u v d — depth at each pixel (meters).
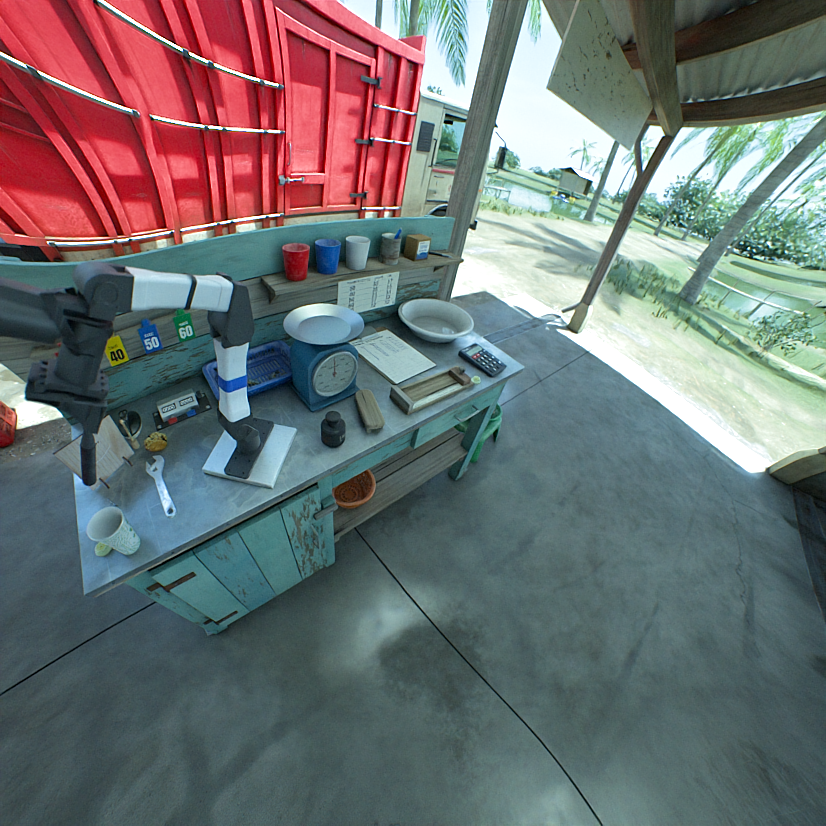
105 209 1.802
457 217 1.396
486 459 2.089
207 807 0.823
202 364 1.022
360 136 2.751
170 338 0.886
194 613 0.928
